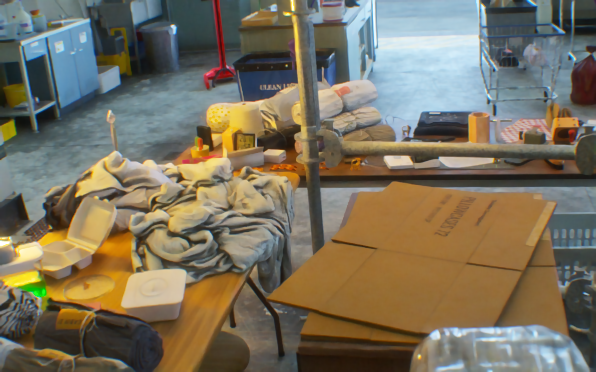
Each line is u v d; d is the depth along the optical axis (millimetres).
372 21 7841
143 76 8701
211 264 2020
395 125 3378
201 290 1959
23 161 5813
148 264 2041
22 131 6735
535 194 2112
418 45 9167
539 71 7359
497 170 2723
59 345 1627
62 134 6500
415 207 2078
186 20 9843
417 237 1891
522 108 6111
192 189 2381
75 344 1608
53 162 5716
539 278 1648
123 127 6542
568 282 2612
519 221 1928
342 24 5800
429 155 2560
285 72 5496
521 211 1988
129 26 9493
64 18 7908
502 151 2471
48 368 1444
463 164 2806
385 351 1457
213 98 7307
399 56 8585
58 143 6229
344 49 5899
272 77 5530
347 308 1583
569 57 7733
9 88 6902
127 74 8824
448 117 3272
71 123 6851
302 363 1522
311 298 1636
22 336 1789
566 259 3115
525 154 2450
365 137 3025
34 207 4792
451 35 9688
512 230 1880
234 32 9779
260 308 3333
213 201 2275
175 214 2147
